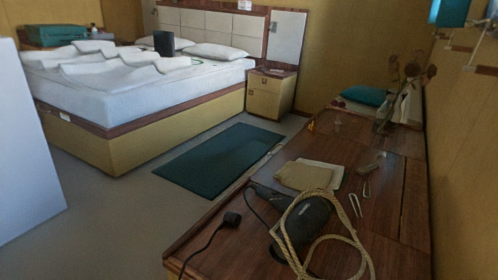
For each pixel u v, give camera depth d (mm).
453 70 1157
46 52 2358
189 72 2458
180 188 1938
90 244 1453
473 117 684
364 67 2844
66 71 1973
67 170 2020
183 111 2325
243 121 3124
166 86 2124
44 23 3915
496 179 456
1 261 1325
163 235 1548
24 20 3705
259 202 730
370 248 620
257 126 3029
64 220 1587
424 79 1142
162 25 3800
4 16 3483
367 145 1106
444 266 545
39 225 1540
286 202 664
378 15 2604
